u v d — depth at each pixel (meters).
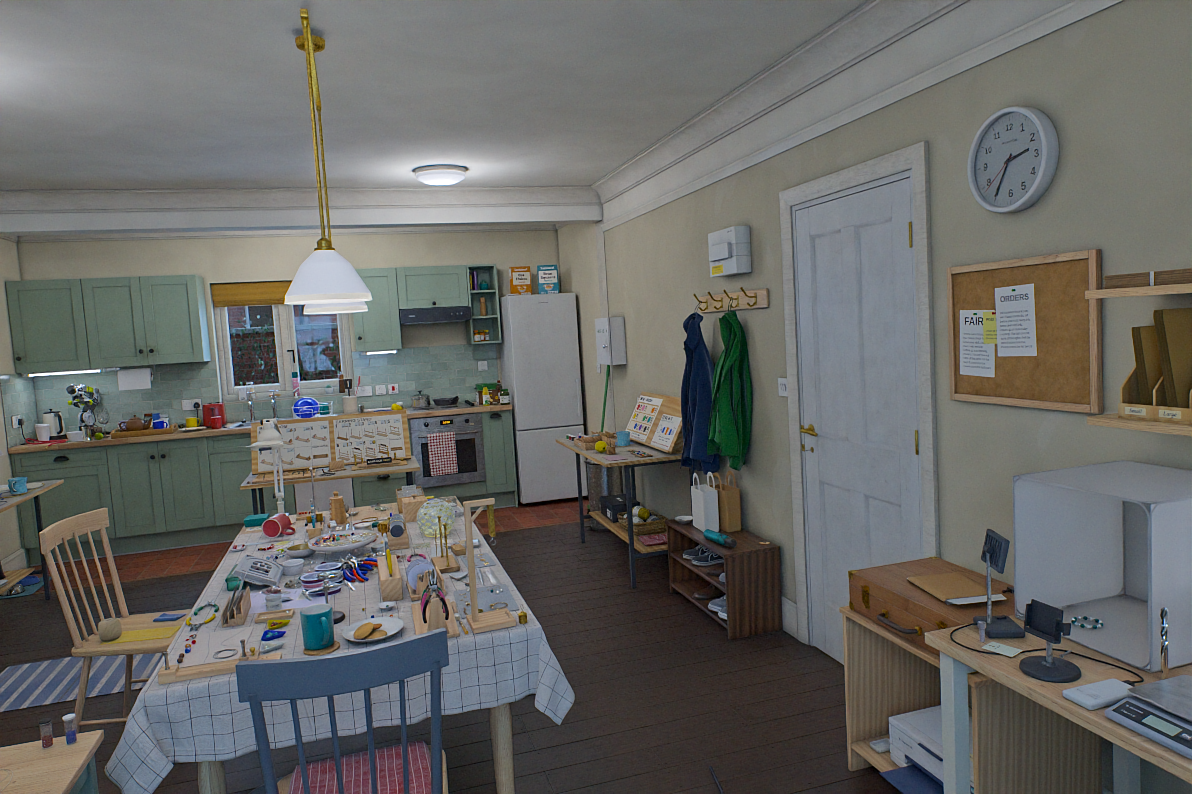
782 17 2.867
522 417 6.914
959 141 2.573
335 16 2.620
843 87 3.137
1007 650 1.795
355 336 6.784
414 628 2.162
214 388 6.775
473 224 6.017
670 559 4.533
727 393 4.071
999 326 2.456
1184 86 1.878
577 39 2.962
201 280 6.629
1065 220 2.218
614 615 4.254
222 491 6.316
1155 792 2.096
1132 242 2.034
